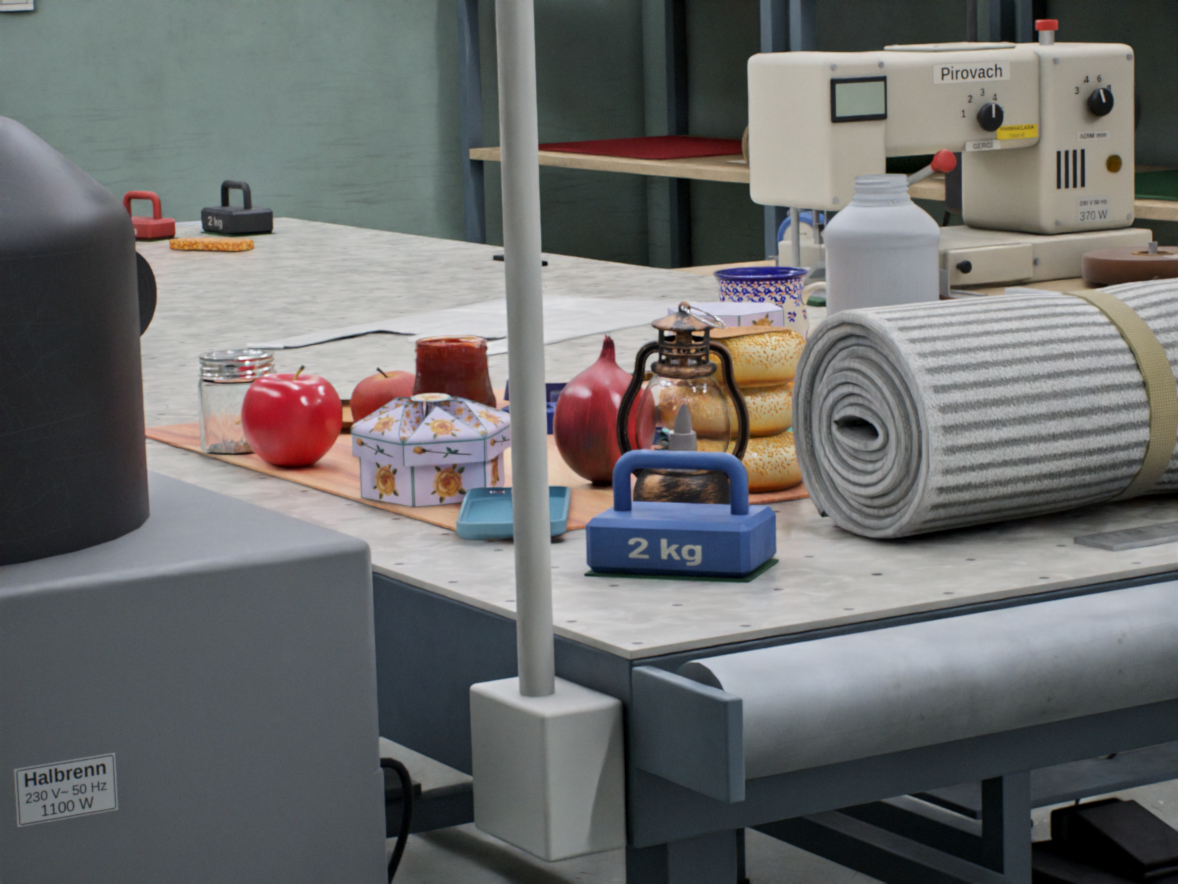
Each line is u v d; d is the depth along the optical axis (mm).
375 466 2277
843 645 1797
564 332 3245
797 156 3531
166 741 1784
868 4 6352
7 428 1779
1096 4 5745
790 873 4053
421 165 6860
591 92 7058
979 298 2155
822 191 3496
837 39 6458
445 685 2000
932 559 2030
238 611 1797
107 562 1787
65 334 1804
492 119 6936
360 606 1837
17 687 1733
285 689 1819
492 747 1833
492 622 1935
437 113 6864
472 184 6720
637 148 6467
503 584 1990
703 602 1918
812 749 1769
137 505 1890
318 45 6697
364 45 6753
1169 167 5596
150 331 3403
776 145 3565
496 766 1831
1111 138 3685
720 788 1725
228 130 6615
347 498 2322
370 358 3122
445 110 6873
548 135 7014
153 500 1988
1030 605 1887
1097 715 1981
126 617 1762
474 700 1846
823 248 3616
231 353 2549
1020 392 2072
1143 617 1891
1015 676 1833
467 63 6678
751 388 2277
